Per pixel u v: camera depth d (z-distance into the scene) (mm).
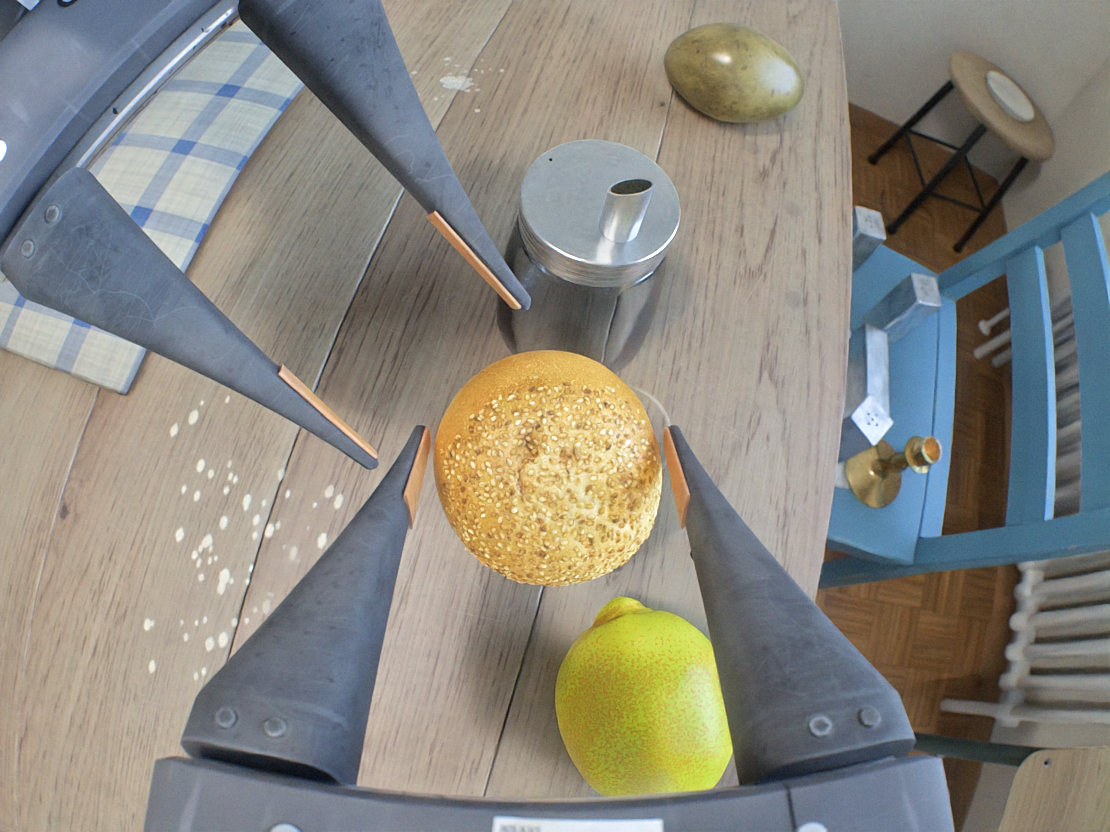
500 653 276
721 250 352
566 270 226
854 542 615
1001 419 1195
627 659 220
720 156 376
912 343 698
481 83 379
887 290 719
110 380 285
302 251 329
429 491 296
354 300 323
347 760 99
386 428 303
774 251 356
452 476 184
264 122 345
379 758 255
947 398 681
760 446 318
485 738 263
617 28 410
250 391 143
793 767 92
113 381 285
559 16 410
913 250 1308
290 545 281
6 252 102
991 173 1353
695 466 172
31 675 237
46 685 237
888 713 96
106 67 96
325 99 135
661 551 297
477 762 259
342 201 341
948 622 1041
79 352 281
